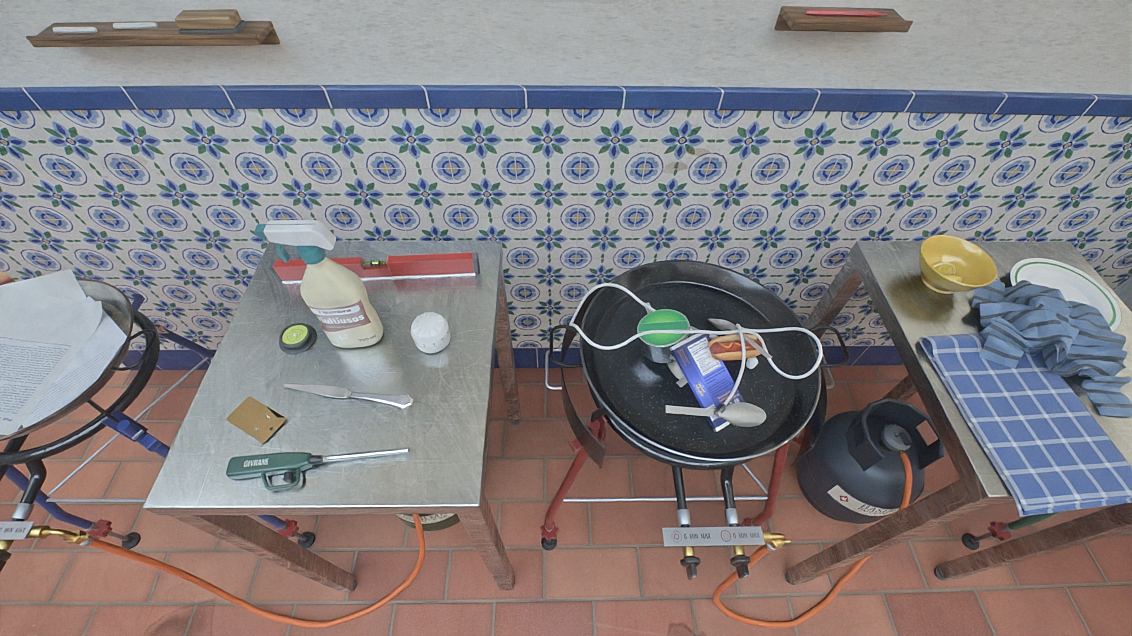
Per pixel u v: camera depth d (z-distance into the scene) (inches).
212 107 39.31
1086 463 30.49
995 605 54.91
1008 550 47.26
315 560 45.60
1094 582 56.38
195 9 34.21
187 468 29.68
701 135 42.57
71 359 37.64
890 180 46.69
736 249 53.83
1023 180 46.87
